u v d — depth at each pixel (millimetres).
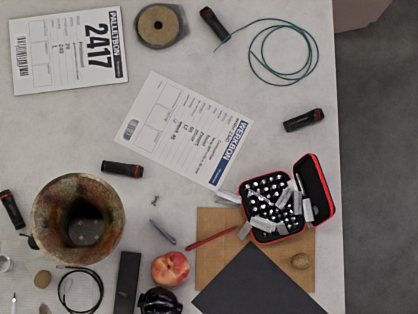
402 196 3345
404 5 3469
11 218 2447
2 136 2510
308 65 2547
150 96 2530
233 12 2572
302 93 2534
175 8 2573
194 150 2505
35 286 2441
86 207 2375
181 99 2529
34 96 2529
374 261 3305
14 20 2558
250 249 2456
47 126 2515
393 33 3449
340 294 2441
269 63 2548
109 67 2536
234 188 2489
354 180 3354
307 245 2459
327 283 2446
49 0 2576
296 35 2562
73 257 2178
